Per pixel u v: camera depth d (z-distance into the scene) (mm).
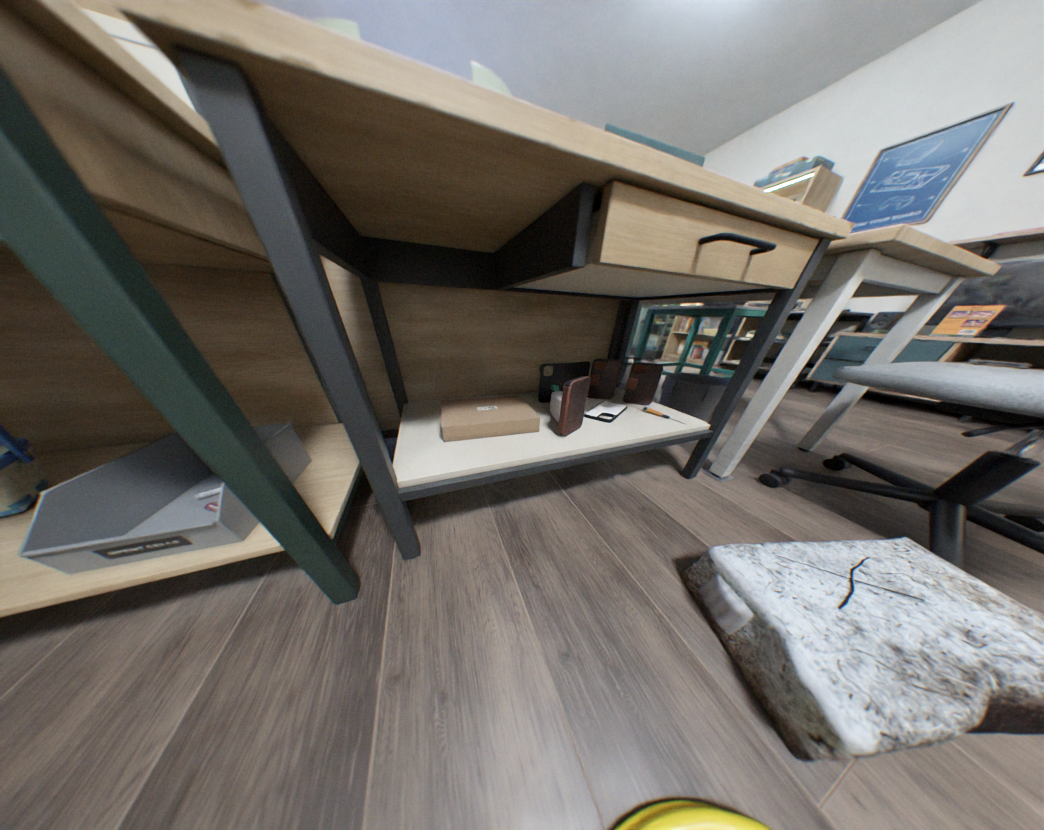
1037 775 257
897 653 273
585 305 804
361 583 415
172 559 304
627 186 266
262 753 253
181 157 226
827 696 239
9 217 128
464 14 1384
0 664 308
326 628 355
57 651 321
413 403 703
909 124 1473
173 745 256
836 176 1689
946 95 1362
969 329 1244
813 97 1781
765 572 356
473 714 283
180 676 304
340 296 573
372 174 271
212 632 346
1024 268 1183
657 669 325
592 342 889
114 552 284
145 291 167
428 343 694
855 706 233
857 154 1654
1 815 218
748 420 632
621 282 470
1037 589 447
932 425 1214
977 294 1293
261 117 169
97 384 507
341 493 425
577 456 491
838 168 1735
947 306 1371
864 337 1474
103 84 173
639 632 363
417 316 650
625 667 326
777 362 559
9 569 286
